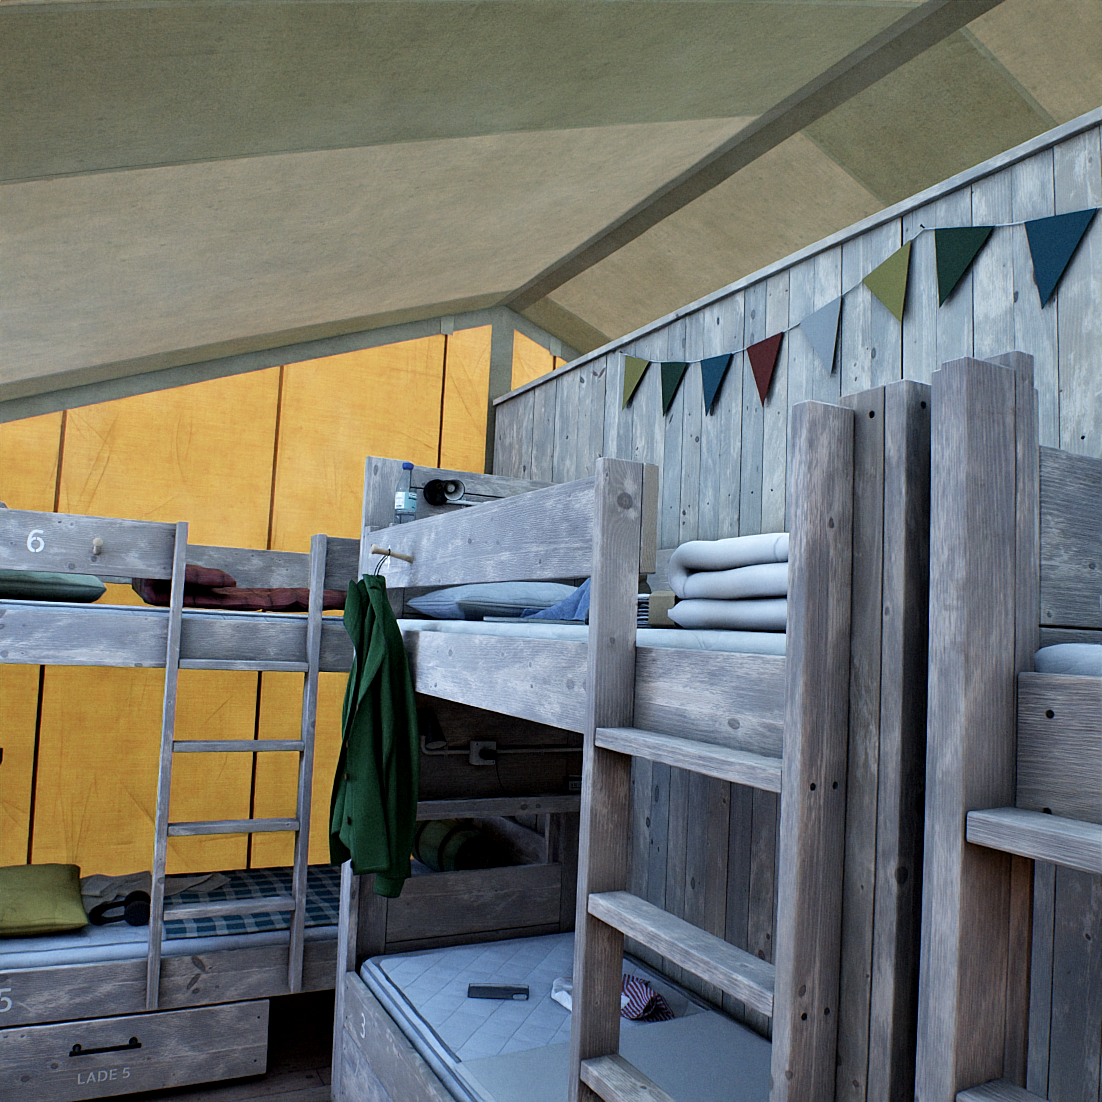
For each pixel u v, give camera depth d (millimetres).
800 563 970
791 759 958
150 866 3460
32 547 2501
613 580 1354
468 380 4177
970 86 2256
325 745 3791
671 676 1284
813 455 975
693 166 2848
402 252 2849
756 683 1123
